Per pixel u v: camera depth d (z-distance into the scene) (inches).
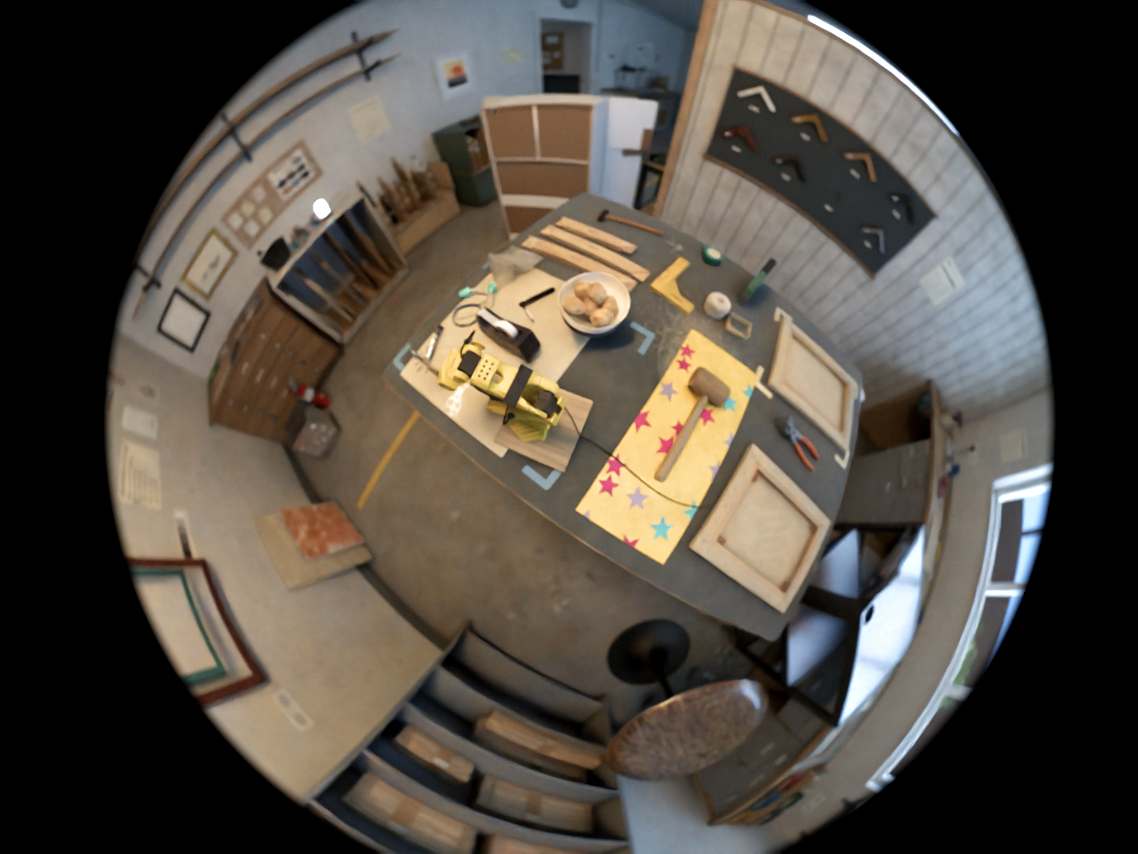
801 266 44.23
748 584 19.62
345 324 63.04
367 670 23.64
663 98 92.41
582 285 22.22
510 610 49.55
